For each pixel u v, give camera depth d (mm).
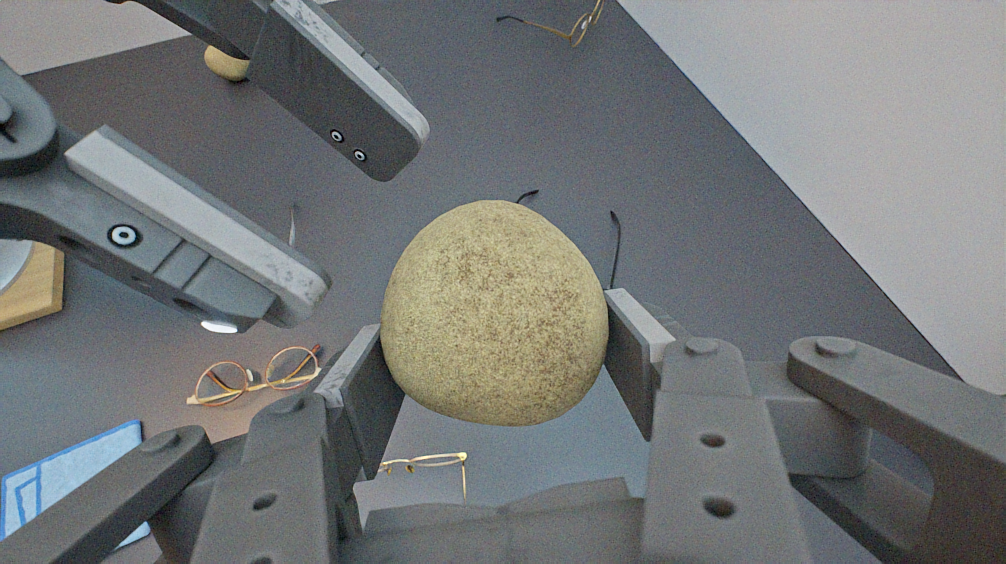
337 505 53
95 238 57
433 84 647
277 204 545
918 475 405
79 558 50
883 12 399
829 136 488
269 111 620
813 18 458
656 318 100
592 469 406
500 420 95
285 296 70
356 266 504
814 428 64
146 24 666
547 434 421
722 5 556
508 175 568
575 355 88
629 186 560
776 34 503
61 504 57
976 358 427
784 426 66
